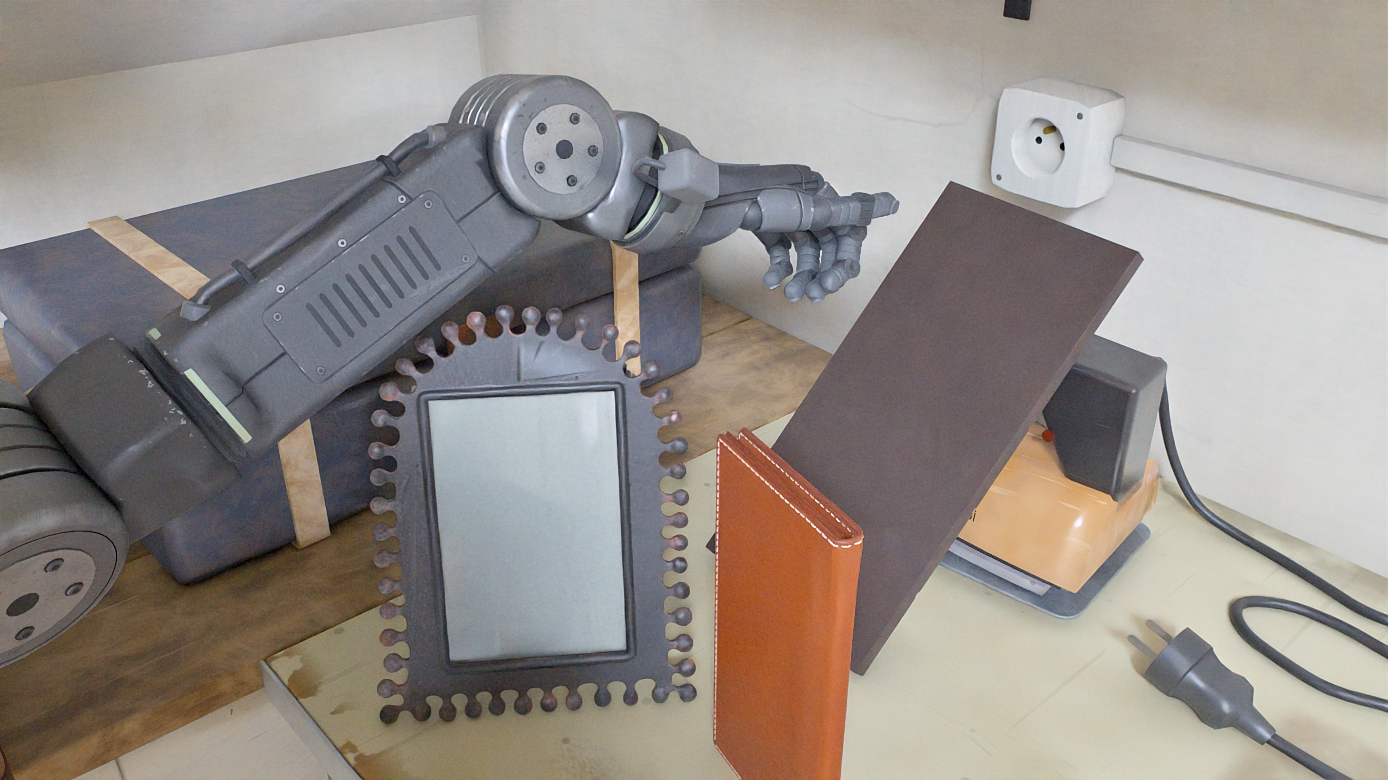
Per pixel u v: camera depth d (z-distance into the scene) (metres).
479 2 1.293
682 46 1.078
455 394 0.584
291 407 0.515
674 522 0.614
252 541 0.767
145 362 0.490
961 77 0.858
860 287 1.004
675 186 0.522
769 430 0.893
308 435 0.763
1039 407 0.648
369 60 1.248
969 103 0.860
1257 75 0.700
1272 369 0.751
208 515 0.738
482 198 0.540
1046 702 0.640
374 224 0.516
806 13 0.951
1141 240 0.791
